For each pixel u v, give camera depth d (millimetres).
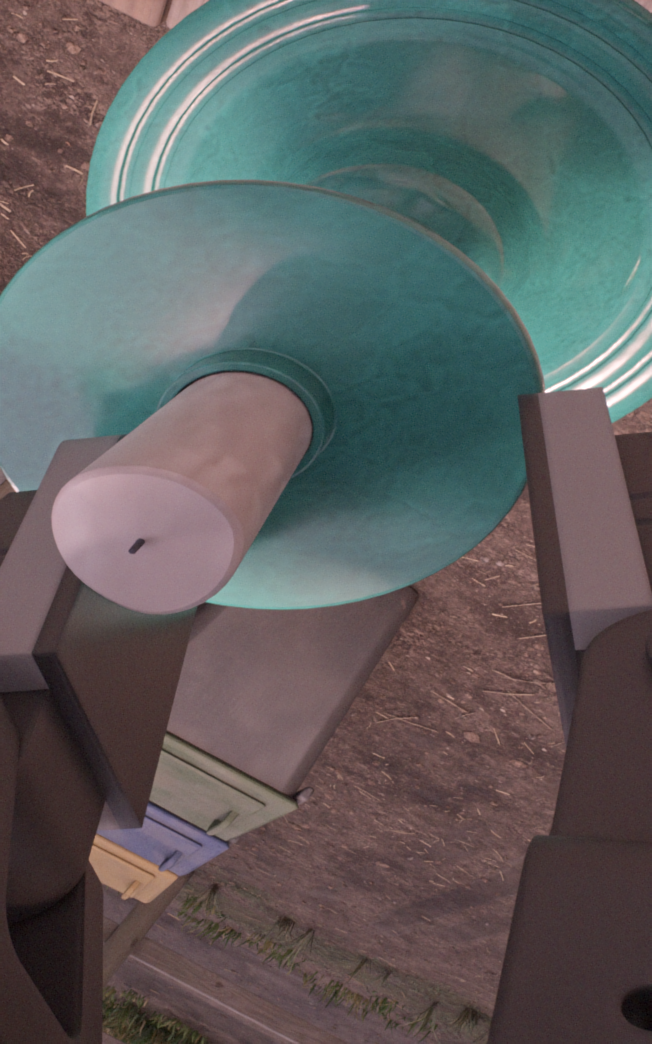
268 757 2225
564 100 216
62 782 99
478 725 2850
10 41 1761
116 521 100
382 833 3677
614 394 238
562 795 76
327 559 136
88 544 102
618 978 60
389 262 122
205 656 2284
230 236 123
